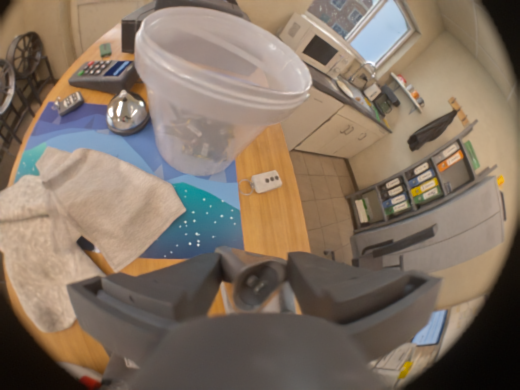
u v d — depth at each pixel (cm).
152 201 19.6
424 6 48.7
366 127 146.1
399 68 132.4
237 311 8.4
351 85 146.2
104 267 12.8
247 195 27.6
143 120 23.5
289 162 35.9
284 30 102.7
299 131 141.0
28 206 7.0
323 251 135.0
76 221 11.3
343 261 137.8
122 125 20.7
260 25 104.2
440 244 58.7
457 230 46.6
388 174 161.2
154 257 16.8
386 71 140.4
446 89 81.9
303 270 7.3
